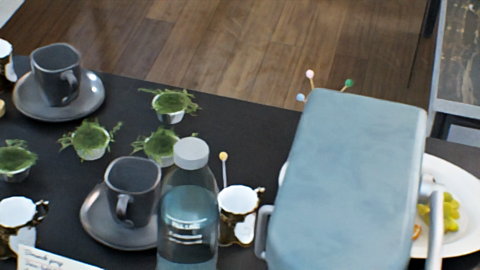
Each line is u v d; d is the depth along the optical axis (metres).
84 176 1.464
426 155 1.522
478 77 2.005
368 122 0.908
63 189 1.439
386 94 3.206
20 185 1.439
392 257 0.771
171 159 1.483
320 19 3.549
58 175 1.462
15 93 1.590
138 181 1.396
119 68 3.219
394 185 0.840
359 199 0.823
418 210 1.445
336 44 3.424
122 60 3.257
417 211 1.444
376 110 0.924
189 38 3.390
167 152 1.474
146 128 1.565
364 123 0.907
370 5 3.651
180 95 1.590
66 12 3.468
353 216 0.806
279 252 0.774
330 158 0.863
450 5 2.228
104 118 1.578
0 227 1.281
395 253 0.775
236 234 1.349
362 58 3.365
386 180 0.844
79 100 1.600
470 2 2.244
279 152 1.540
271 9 3.581
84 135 1.485
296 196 0.820
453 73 2.010
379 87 3.235
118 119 1.579
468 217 1.440
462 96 1.948
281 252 0.772
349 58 3.360
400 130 0.902
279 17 3.540
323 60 3.339
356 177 0.845
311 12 3.583
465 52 2.076
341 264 0.761
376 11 3.620
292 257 0.767
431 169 1.503
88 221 1.373
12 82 1.620
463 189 1.472
